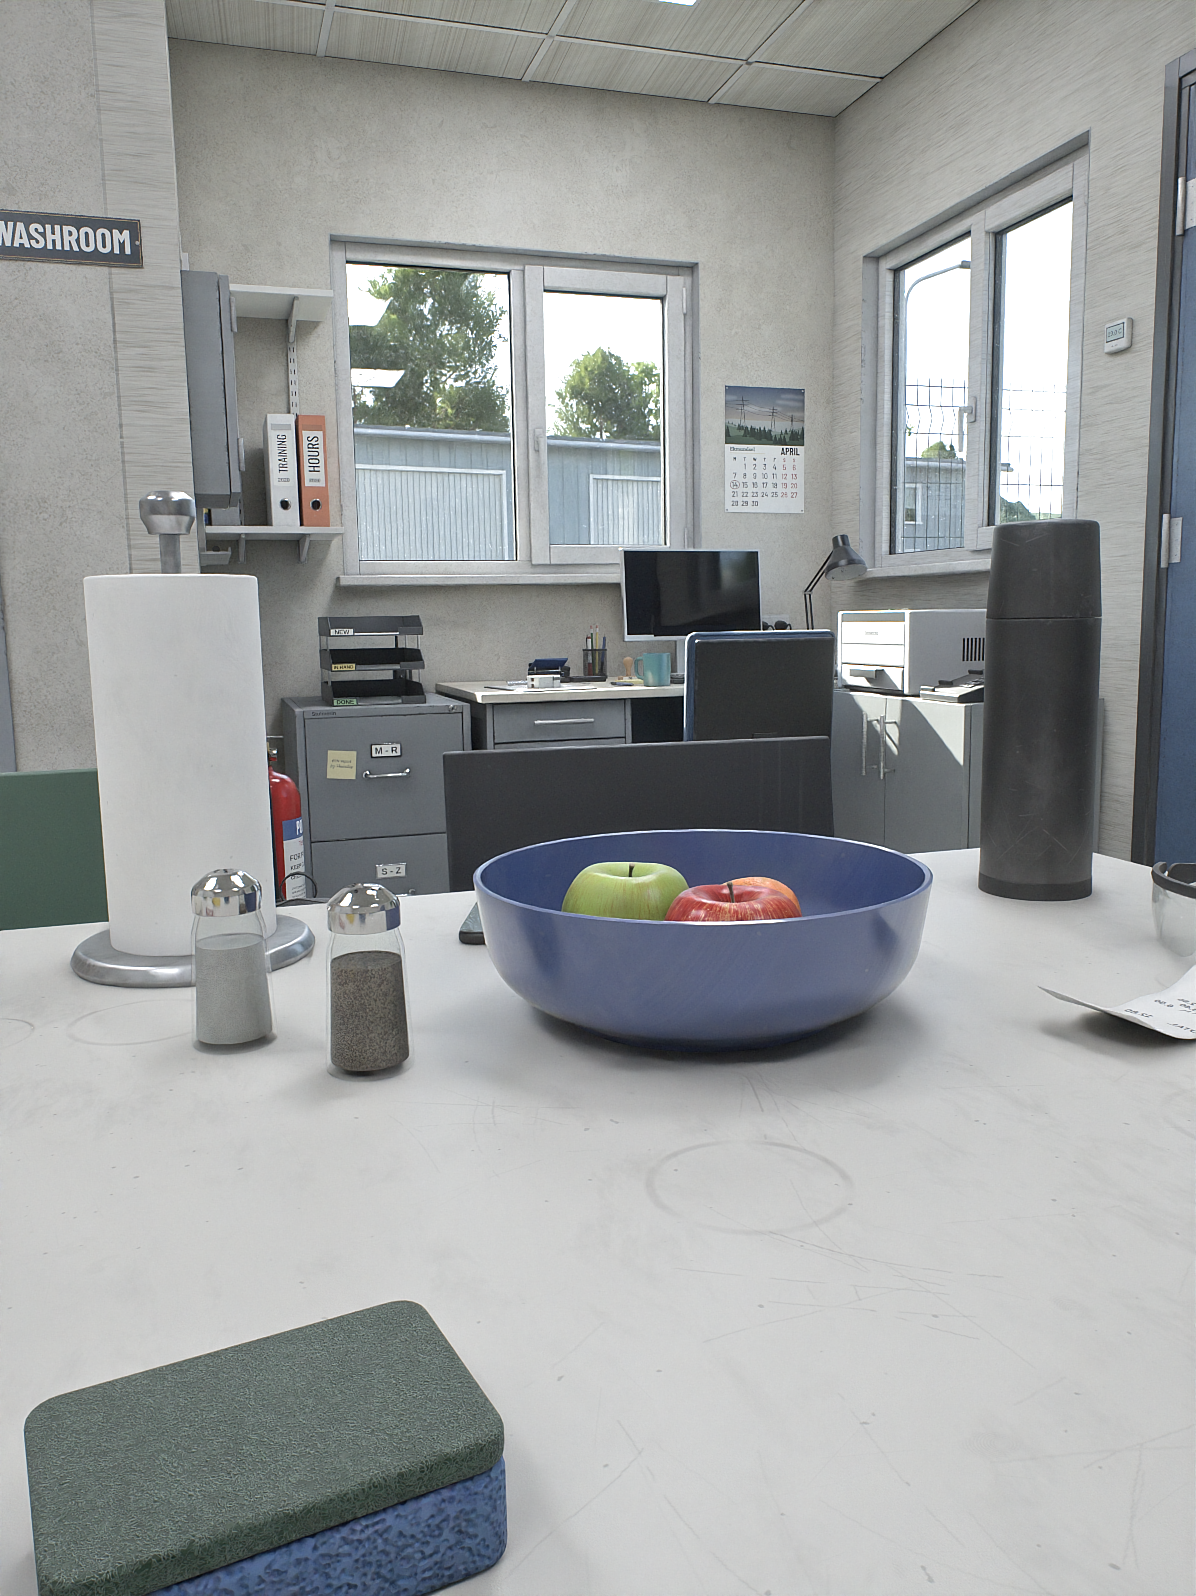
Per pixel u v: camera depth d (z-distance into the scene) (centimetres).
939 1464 30.3
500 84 380.9
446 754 117.8
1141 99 283.5
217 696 72.4
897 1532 28.1
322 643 386.0
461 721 338.4
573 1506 29.1
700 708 329.1
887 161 386.6
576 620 410.4
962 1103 52.5
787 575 431.9
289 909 90.2
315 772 328.0
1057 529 85.4
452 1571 26.5
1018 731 87.9
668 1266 39.7
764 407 420.9
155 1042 61.9
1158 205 280.5
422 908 89.8
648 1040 58.2
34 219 209.5
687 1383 33.6
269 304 351.7
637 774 122.2
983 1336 35.6
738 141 406.5
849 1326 36.2
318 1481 25.4
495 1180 46.0
